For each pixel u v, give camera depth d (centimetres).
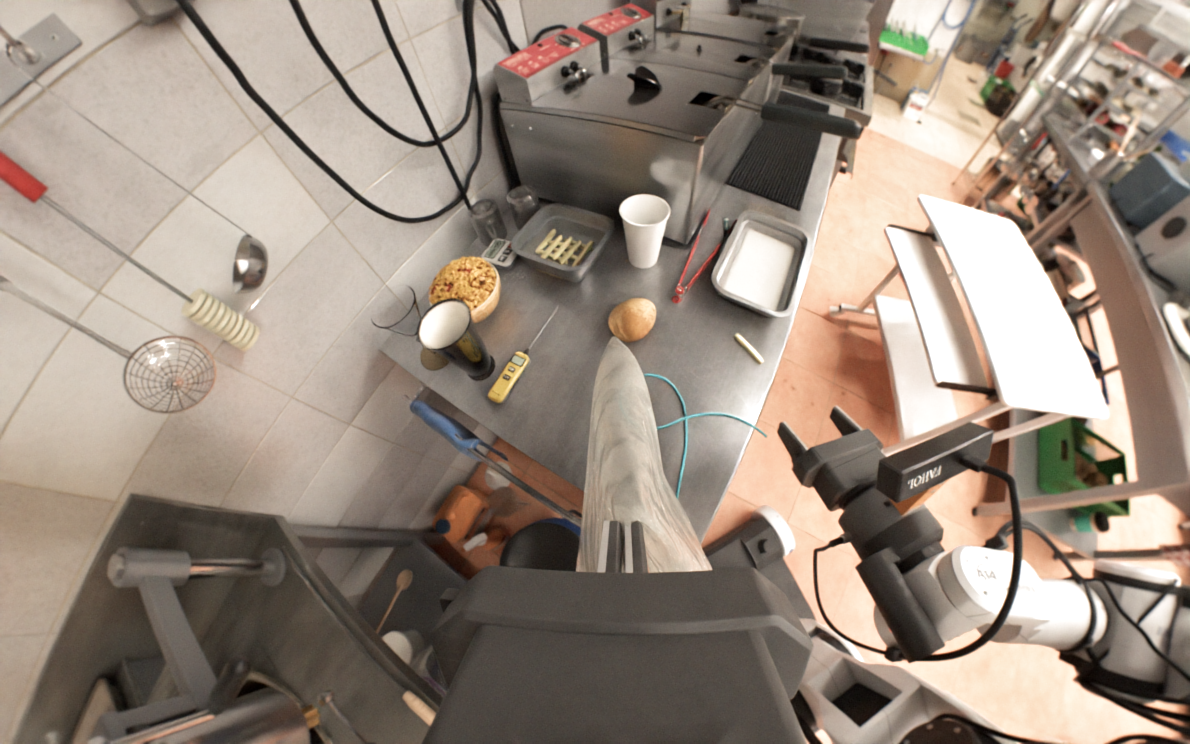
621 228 71.9
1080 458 79.8
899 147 219.8
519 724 5.3
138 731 13.0
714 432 50.8
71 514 23.5
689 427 51.6
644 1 70.2
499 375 59.1
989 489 104.9
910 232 93.8
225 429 44.3
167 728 13.9
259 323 44.5
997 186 147.8
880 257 167.1
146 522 33.2
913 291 83.2
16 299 15.1
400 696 41.9
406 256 66.3
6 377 15.5
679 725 5.1
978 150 163.7
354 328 62.5
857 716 32.9
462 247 79.4
